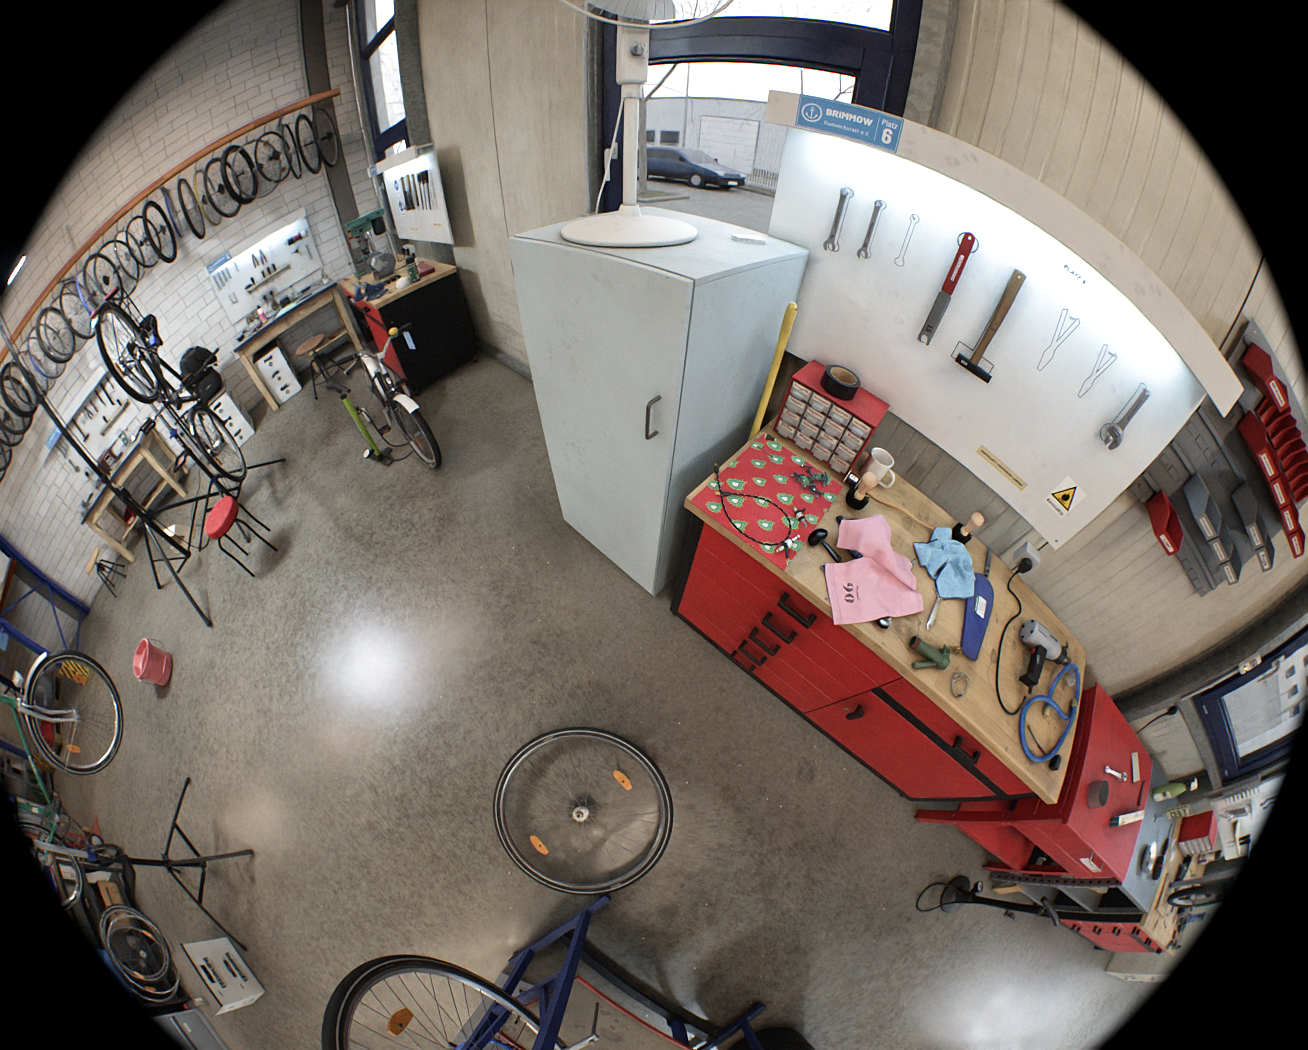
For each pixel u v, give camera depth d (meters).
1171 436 0.273
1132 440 0.387
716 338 0.763
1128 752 0.468
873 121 0.365
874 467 0.991
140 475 1.682
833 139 0.512
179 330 1.470
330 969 0.609
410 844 1.109
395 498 2.048
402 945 0.818
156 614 1.428
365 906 0.890
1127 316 0.260
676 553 1.585
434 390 2.612
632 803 1.295
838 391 0.915
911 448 1.120
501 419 2.406
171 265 1.000
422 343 2.320
